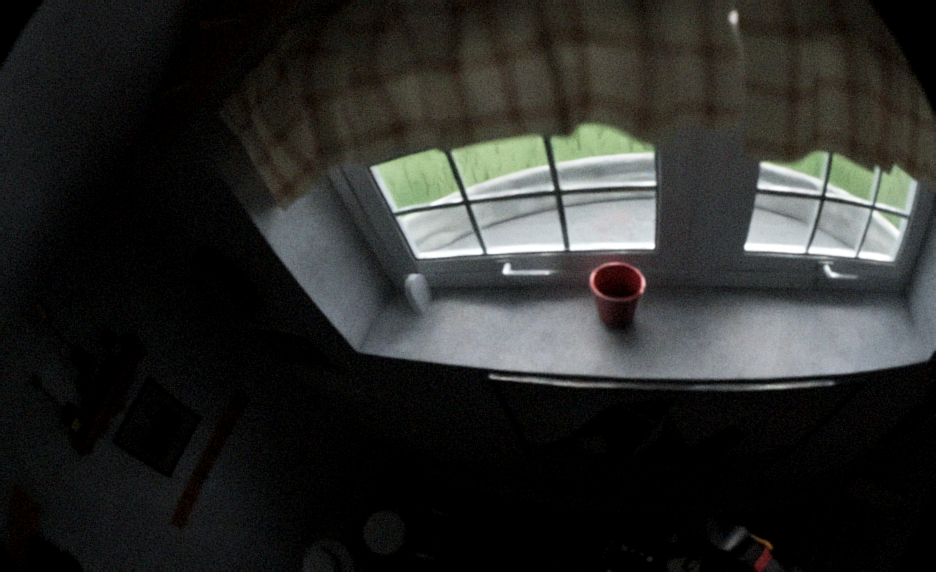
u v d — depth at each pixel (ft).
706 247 1.671
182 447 2.681
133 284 2.307
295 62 0.943
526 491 5.152
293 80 0.994
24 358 0.883
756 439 1.693
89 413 1.614
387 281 3.033
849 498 1.685
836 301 1.198
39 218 0.627
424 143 1.198
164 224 2.319
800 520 2.446
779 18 0.286
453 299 2.729
